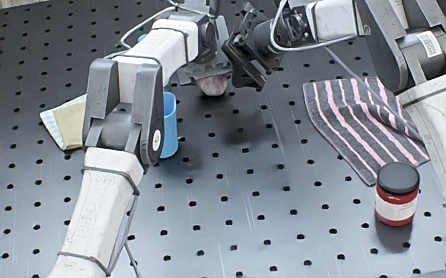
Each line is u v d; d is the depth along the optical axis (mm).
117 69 973
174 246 1157
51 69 1512
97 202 908
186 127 1353
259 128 1337
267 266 1116
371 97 1369
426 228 1143
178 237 1170
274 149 1296
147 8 1646
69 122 1366
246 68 1255
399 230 1145
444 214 1160
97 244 886
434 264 1092
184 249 1152
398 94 920
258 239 1155
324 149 1286
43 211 1229
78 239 889
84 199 915
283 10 1174
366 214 1174
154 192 1243
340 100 1369
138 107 942
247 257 1132
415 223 1152
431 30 898
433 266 1090
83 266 873
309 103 1369
